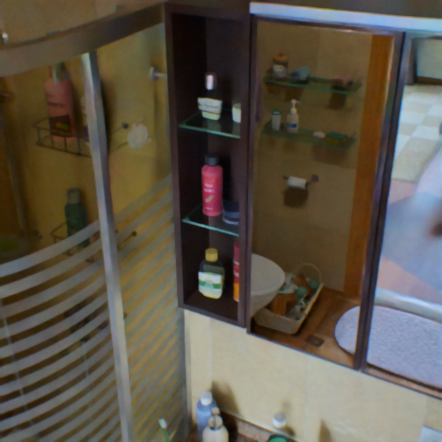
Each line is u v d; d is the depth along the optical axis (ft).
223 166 5.244
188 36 4.570
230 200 5.363
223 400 6.549
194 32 4.631
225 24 4.684
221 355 6.276
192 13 4.240
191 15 4.543
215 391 6.547
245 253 4.925
